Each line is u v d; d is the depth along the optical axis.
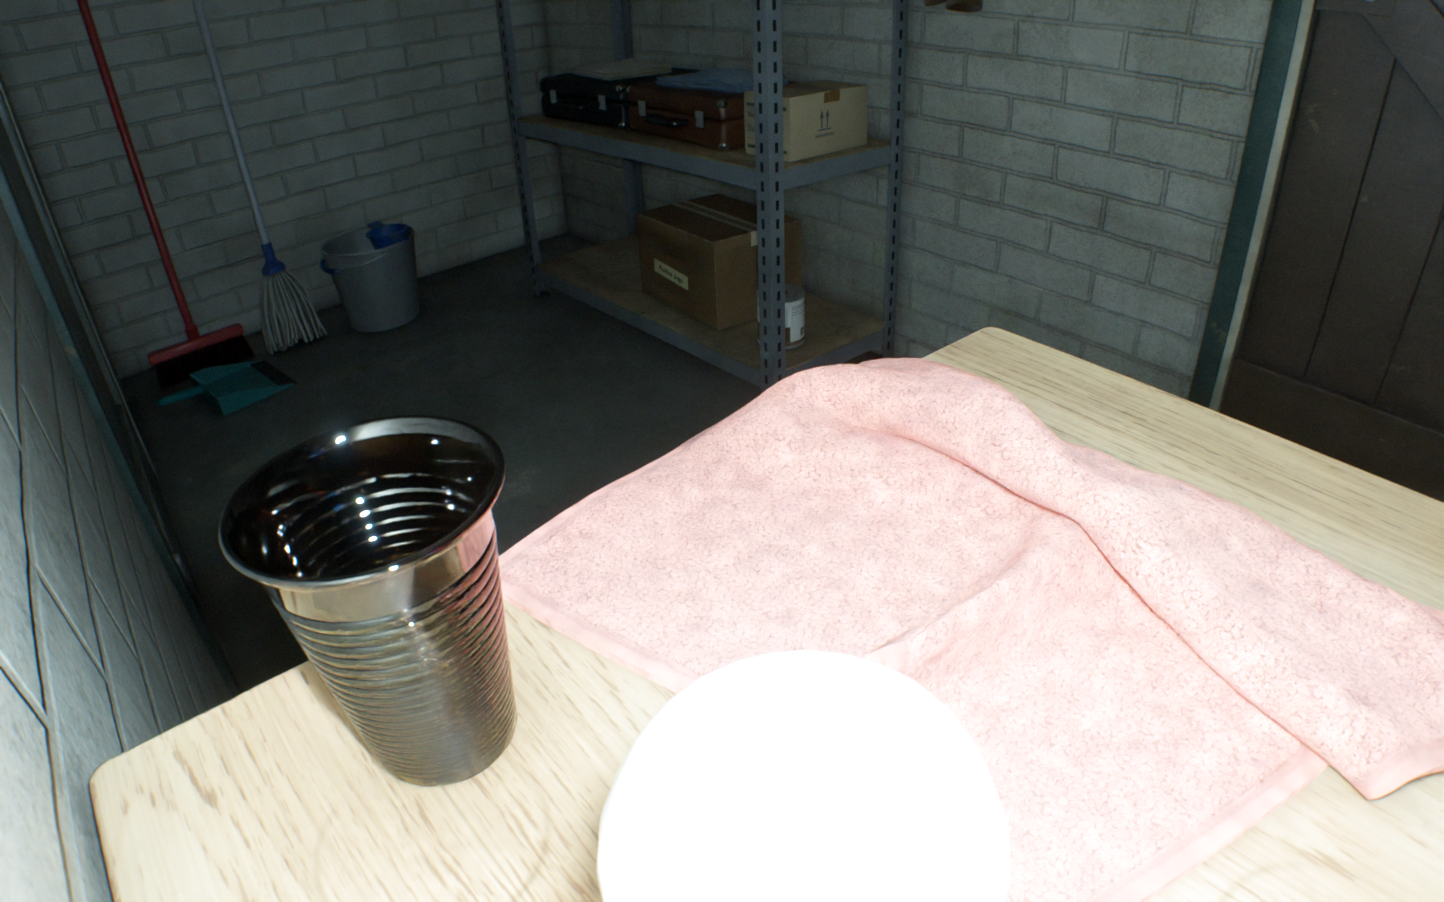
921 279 1.927
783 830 0.094
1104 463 0.307
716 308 1.998
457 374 2.113
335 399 2.028
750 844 0.093
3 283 0.528
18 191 1.033
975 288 1.822
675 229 2.019
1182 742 0.224
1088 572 0.276
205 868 0.199
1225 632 0.234
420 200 2.636
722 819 0.096
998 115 1.604
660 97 1.846
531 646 0.272
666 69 2.099
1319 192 1.220
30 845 0.167
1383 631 0.234
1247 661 0.227
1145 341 1.557
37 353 0.574
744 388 1.995
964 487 0.322
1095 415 0.387
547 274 2.428
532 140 2.819
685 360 2.128
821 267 2.158
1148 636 0.260
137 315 2.171
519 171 2.323
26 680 0.222
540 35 2.671
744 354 1.917
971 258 1.798
